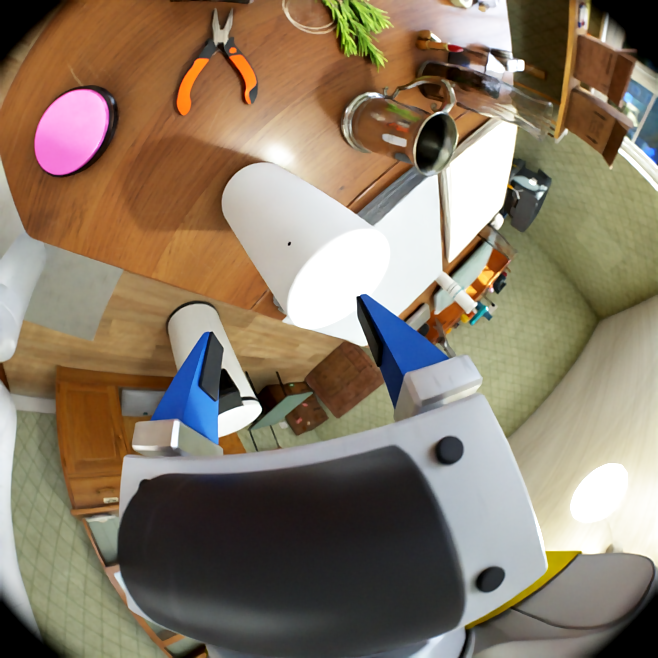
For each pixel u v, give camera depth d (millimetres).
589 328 1582
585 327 1623
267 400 2625
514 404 2050
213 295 334
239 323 1563
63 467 402
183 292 1078
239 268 328
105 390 924
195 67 80
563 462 834
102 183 115
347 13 67
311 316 181
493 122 289
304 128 207
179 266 259
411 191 334
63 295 229
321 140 231
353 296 196
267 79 132
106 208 137
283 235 146
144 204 169
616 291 993
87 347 805
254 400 1010
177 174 170
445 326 2227
